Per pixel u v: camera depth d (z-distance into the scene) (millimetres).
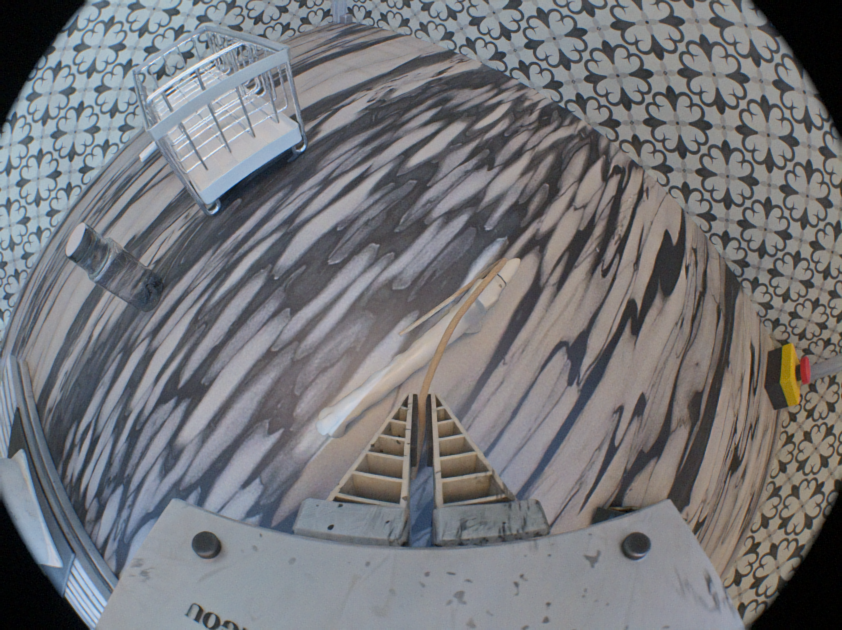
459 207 238
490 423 187
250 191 229
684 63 147
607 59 217
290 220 222
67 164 171
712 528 155
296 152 240
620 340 213
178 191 226
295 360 189
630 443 187
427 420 103
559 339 209
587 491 174
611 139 302
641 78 205
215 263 205
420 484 171
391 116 271
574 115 313
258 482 160
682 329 224
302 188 233
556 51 253
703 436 190
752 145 142
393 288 210
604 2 153
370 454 83
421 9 301
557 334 210
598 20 180
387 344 198
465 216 235
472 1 251
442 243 225
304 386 184
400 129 265
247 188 230
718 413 199
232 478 158
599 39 201
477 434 184
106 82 150
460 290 198
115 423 152
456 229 230
